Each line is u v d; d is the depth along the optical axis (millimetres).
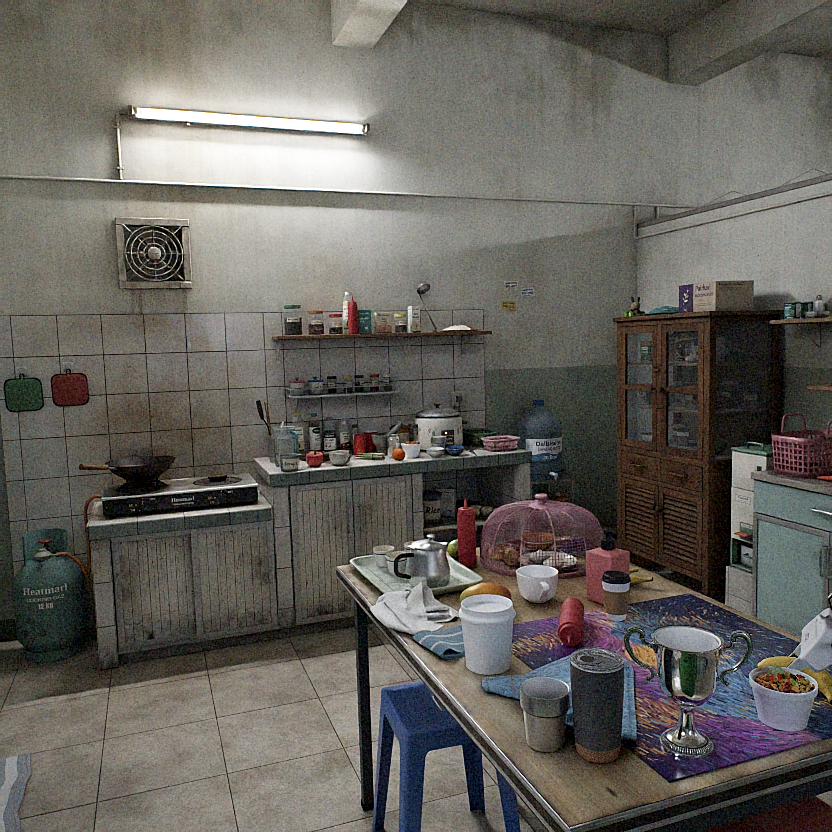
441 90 4179
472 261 4330
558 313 4556
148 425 3779
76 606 3421
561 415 4623
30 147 3502
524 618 1748
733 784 1088
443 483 4375
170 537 3356
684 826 1122
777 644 1554
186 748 2613
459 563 2119
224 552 3425
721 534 3617
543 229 4473
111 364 3695
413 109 4131
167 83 3684
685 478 3704
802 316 3456
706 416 3537
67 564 3427
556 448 4253
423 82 4139
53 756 2587
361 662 2186
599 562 1819
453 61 4189
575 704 1149
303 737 2664
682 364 3718
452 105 4209
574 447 4675
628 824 1026
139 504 3351
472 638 1456
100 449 3710
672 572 4404
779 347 3704
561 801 1051
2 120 3453
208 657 3381
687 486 3694
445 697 1402
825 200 3405
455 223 4274
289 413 4024
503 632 1450
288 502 3503
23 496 3607
